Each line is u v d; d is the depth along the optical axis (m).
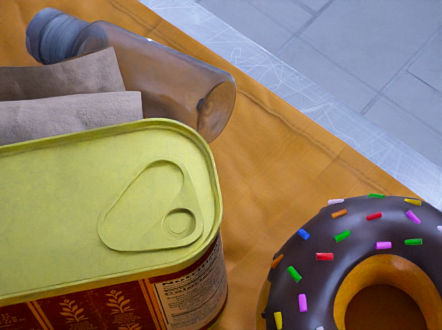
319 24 1.313
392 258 0.351
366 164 0.406
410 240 0.347
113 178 0.317
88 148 0.323
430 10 1.315
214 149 0.414
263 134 0.416
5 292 0.299
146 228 0.307
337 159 0.407
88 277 0.300
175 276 0.309
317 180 0.403
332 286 0.340
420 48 1.285
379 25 1.307
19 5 0.460
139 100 0.371
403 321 0.370
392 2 1.325
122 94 0.372
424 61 1.273
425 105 1.239
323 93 0.426
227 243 0.391
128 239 0.305
